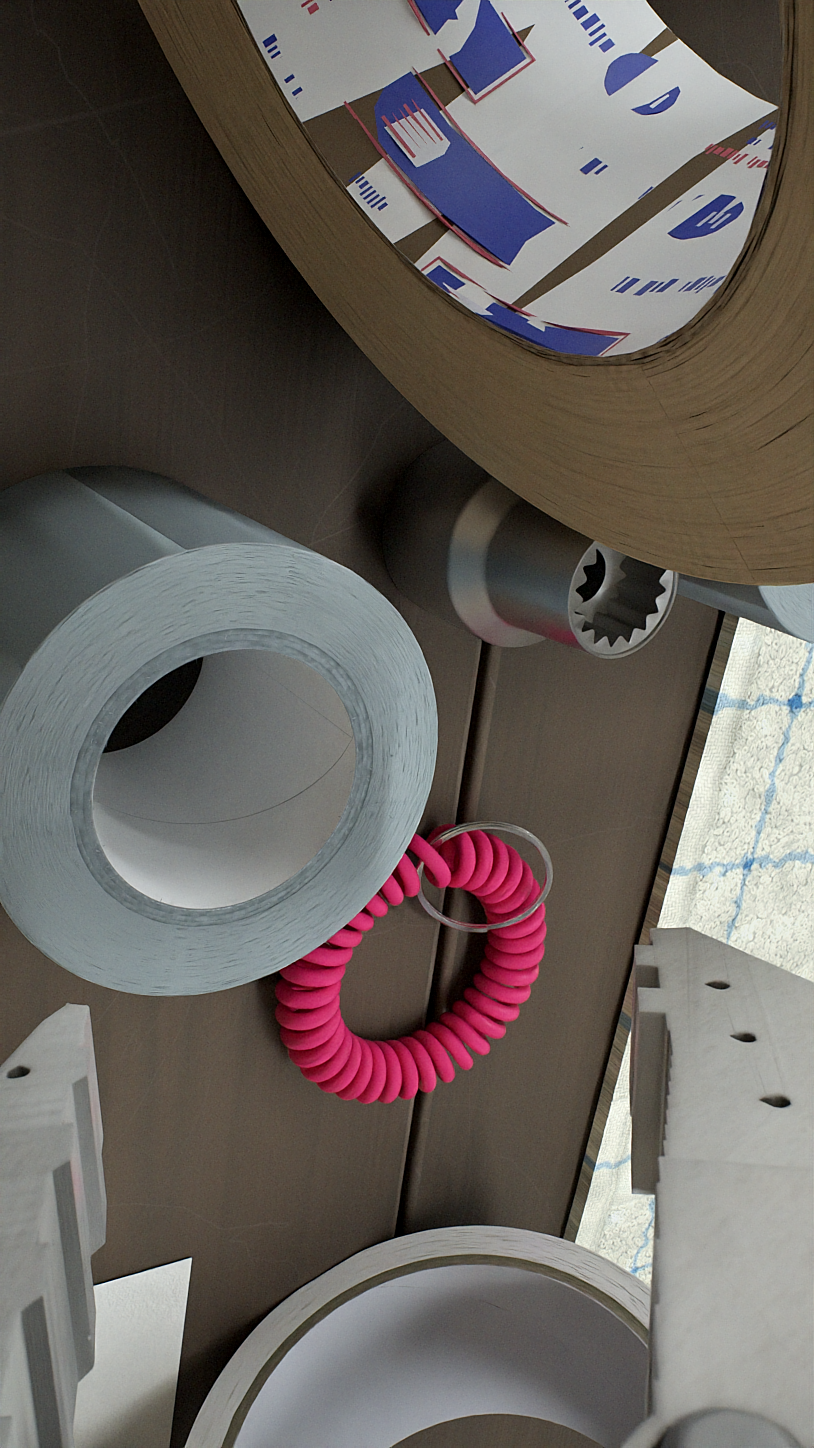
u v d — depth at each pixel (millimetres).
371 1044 219
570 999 254
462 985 235
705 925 262
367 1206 243
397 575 191
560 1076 261
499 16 140
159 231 157
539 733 223
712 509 117
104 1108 200
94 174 150
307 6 131
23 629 121
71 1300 84
